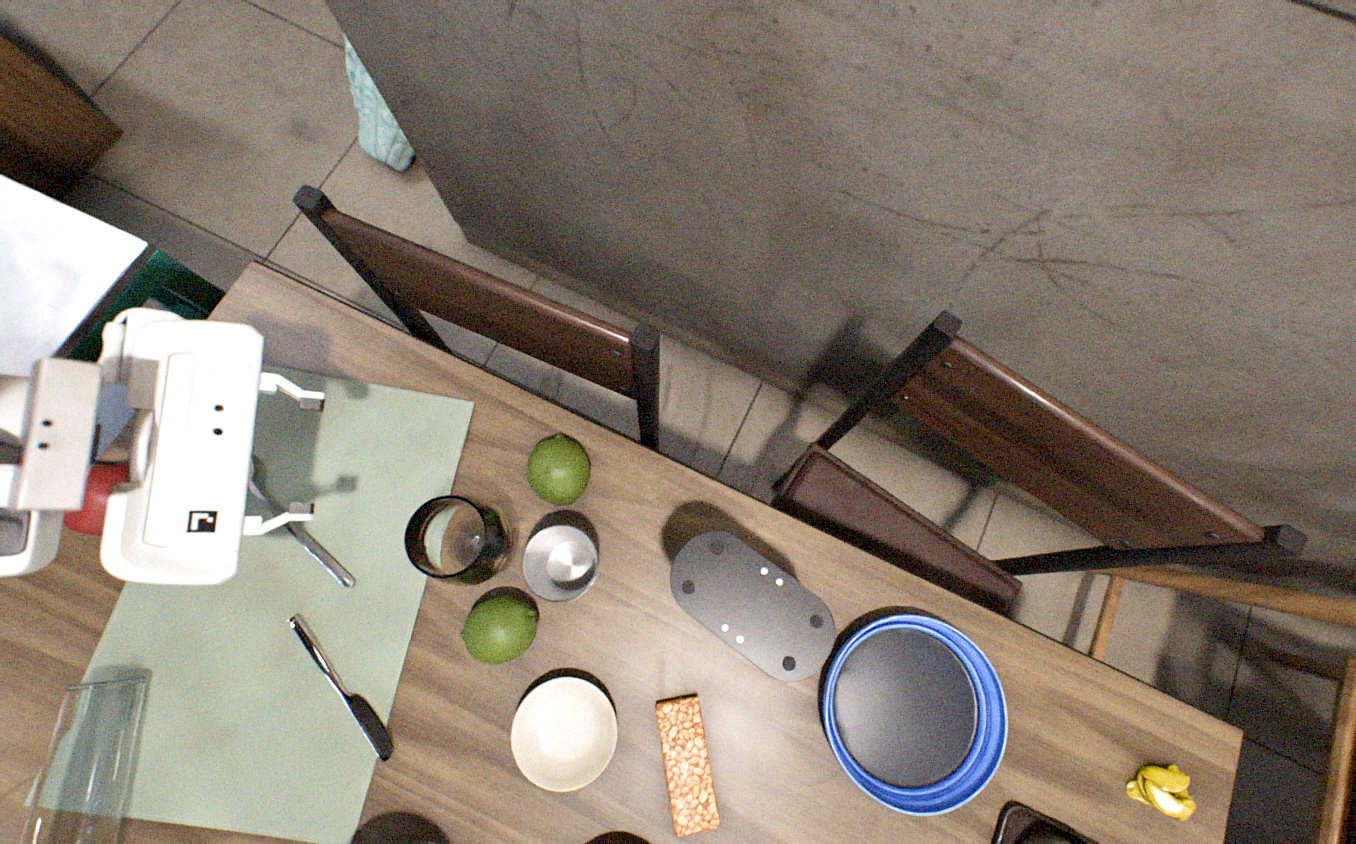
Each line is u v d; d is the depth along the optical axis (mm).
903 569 673
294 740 597
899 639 649
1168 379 807
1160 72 488
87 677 602
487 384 696
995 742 612
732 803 606
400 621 628
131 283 774
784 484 974
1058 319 797
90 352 765
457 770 600
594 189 1025
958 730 629
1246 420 813
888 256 838
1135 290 696
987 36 519
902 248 810
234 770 588
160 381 455
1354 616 832
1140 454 579
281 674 610
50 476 368
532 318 617
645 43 692
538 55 790
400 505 656
